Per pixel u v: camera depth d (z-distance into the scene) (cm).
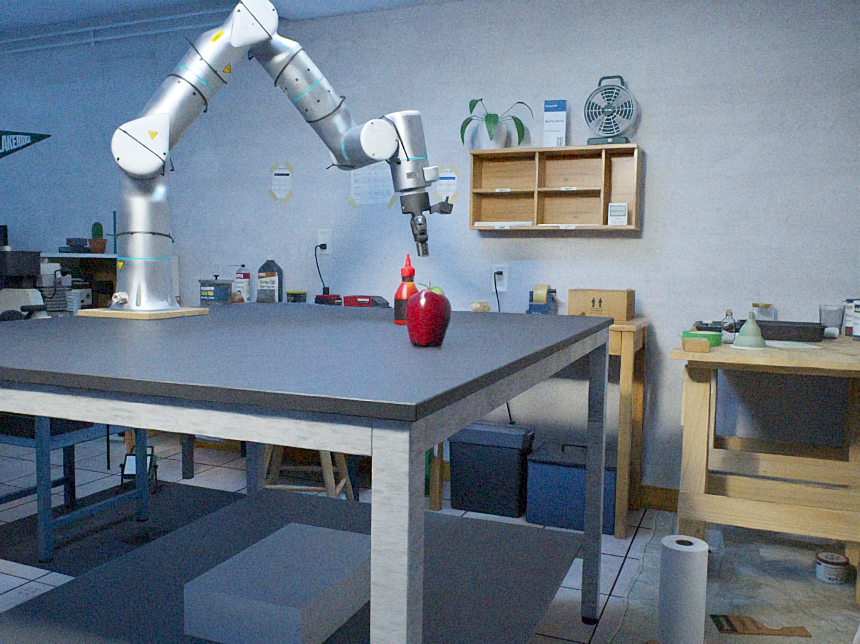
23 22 409.3
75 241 388.9
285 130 358.1
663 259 296.0
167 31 378.1
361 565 160.4
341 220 349.7
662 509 300.6
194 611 147.0
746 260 284.4
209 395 83.9
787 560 251.0
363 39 339.5
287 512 221.3
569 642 194.8
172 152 384.6
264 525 210.2
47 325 151.7
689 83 288.1
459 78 323.3
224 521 212.8
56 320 163.7
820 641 196.4
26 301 248.0
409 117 188.6
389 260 341.5
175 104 169.5
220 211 375.5
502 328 162.0
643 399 297.5
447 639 148.3
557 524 279.5
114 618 154.3
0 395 97.3
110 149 400.3
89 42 401.3
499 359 110.1
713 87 284.9
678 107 290.2
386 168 339.1
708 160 287.3
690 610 184.8
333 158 199.1
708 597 222.1
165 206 178.0
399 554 77.7
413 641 79.6
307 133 353.6
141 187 176.4
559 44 306.1
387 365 101.9
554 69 307.5
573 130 306.2
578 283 309.4
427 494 315.1
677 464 298.9
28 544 253.3
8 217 432.9
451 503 299.0
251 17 171.8
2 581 224.9
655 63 292.4
